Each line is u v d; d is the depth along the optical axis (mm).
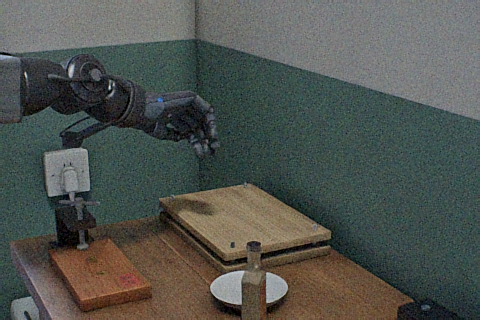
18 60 889
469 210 935
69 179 1513
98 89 974
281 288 1040
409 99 1014
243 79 1444
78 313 1010
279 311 1011
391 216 1083
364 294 1054
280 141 1347
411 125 1014
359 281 1094
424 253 1027
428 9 954
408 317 937
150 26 1572
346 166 1169
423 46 973
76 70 960
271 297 1039
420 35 975
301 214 1250
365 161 1122
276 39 1313
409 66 1004
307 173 1278
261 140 1412
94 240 1237
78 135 1064
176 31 1600
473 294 949
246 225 1207
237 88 1472
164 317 998
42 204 1563
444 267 993
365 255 1156
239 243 1137
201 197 1337
